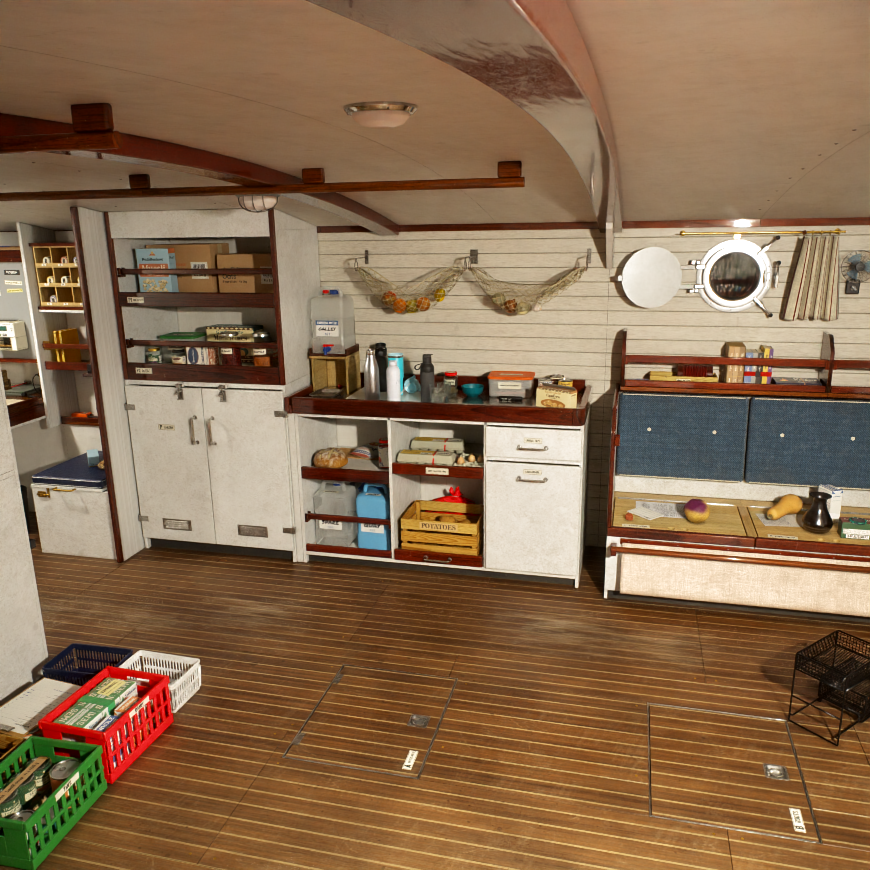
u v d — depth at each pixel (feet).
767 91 4.919
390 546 14.113
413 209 12.526
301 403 13.352
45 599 13.026
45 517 14.673
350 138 6.984
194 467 14.206
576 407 12.897
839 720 9.562
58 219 14.425
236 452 13.909
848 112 5.836
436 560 13.398
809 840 7.744
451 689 10.333
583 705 9.944
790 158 8.271
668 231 12.983
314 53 3.387
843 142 7.335
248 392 13.538
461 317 14.215
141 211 13.213
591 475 14.392
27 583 10.428
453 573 13.702
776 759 8.903
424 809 8.233
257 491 14.013
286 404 13.427
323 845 7.780
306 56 3.457
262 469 13.870
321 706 10.018
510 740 9.300
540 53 2.335
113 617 12.388
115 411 13.992
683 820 8.031
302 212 13.052
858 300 12.556
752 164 8.662
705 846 7.686
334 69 3.844
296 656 11.182
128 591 13.260
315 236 14.383
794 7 2.729
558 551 12.938
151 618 12.335
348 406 13.153
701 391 12.885
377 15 1.632
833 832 7.832
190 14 2.525
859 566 11.355
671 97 5.097
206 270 13.325
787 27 3.097
